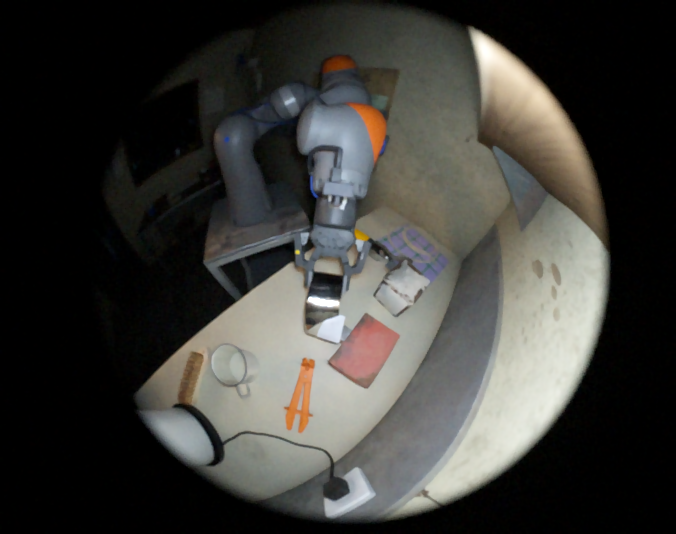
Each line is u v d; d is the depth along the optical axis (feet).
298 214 2.146
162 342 2.064
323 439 0.600
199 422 0.331
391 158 1.979
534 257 0.500
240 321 1.028
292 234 1.939
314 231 0.882
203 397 0.537
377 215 2.150
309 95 1.024
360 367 0.776
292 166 3.588
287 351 0.981
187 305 3.133
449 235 2.028
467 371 0.514
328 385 0.879
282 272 1.380
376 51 0.849
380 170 2.218
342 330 0.911
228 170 1.256
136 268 2.803
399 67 0.939
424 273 1.620
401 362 1.041
